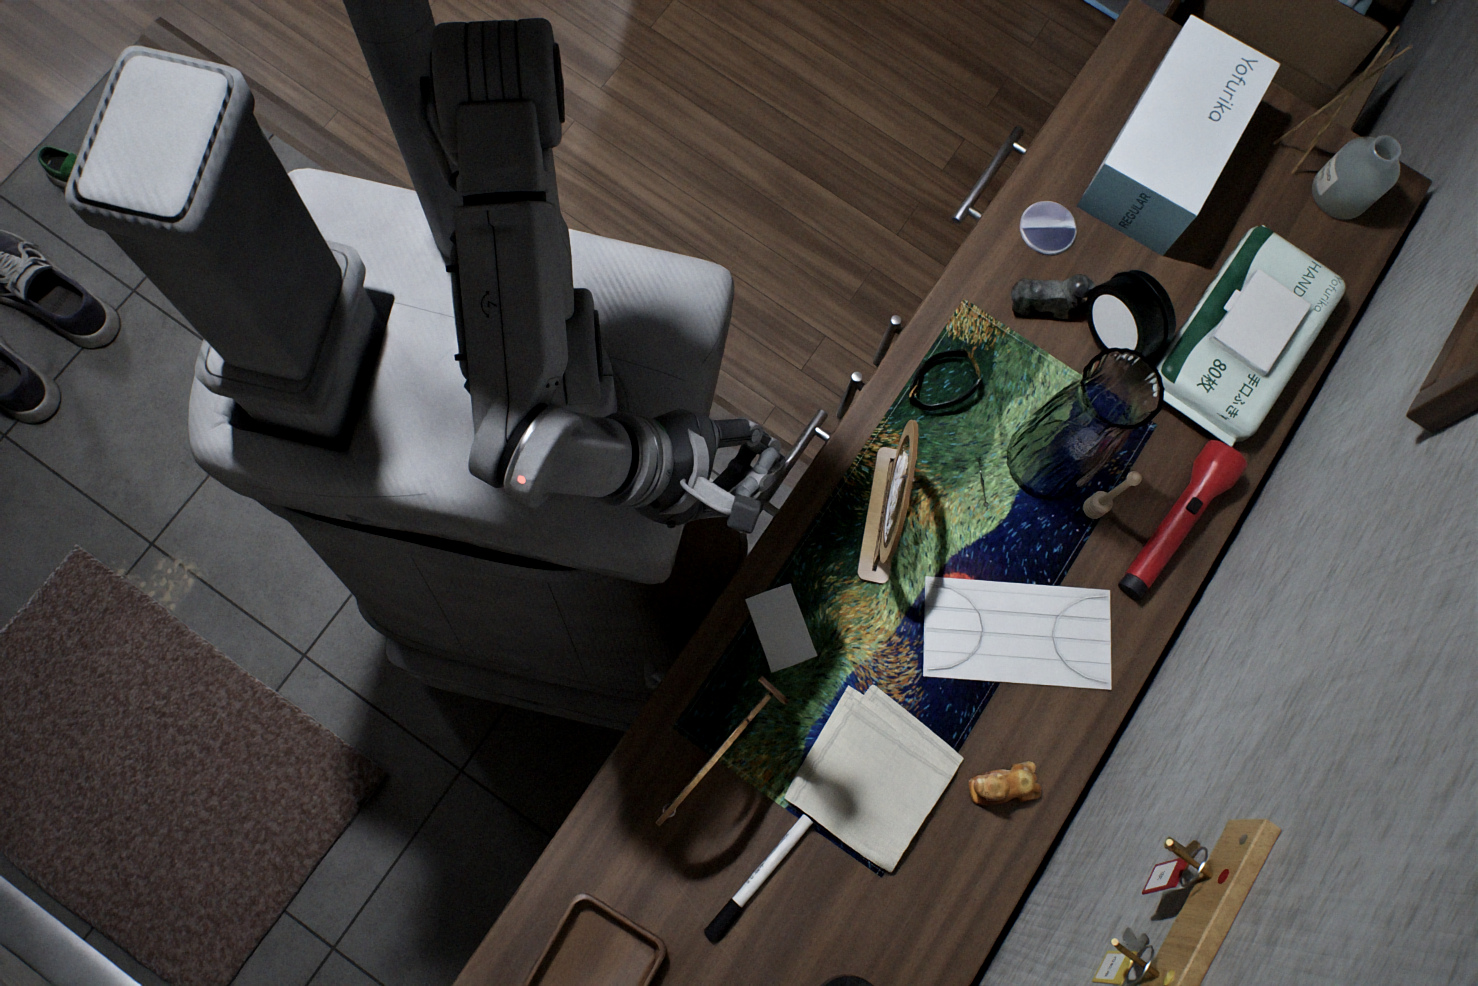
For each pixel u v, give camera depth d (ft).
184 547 6.525
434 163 3.161
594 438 2.557
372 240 3.697
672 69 7.409
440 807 6.268
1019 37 7.602
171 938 6.009
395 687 6.405
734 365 6.957
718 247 7.134
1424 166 4.729
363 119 7.211
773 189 7.247
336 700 6.372
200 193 2.427
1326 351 4.120
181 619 6.431
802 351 7.001
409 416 3.566
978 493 3.924
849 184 7.283
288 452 3.531
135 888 6.057
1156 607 3.866
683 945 3.536
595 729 6.409
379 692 6.394
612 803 3.624
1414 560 2.634
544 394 2.499
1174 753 3.280
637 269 3.727
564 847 3.585
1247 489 3.981
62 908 6.049
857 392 6.958
